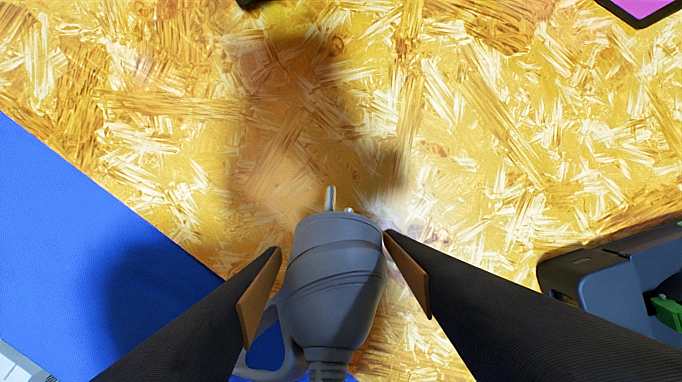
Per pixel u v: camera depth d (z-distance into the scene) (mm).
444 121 203
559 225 208
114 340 202
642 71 207
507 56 204
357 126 202
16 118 194
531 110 205
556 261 199
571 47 205
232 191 200
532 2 203
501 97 204
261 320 101
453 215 205
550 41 204
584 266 181
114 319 202
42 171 198
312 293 82
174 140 198
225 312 56
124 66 196
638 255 179
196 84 197
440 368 208
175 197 199
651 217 210
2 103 194
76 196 199
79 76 195
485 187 206
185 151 198
